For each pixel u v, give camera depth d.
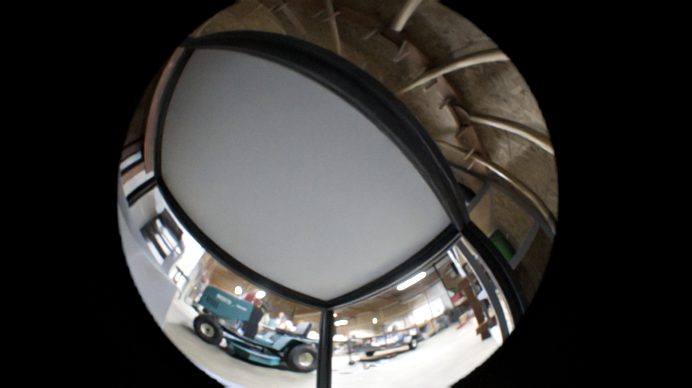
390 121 0.152
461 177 0.814
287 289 0.444
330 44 0.512
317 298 0.493
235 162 0.224
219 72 0.115
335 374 0.499
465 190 0.606
